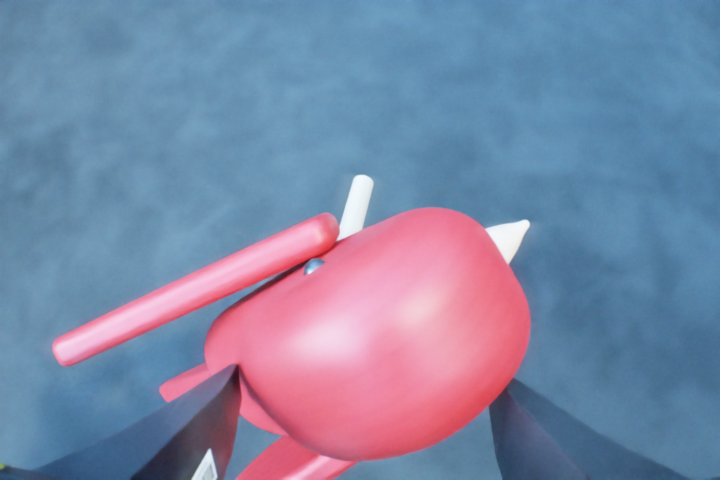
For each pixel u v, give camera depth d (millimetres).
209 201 374
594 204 352
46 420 305
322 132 395
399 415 86
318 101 409
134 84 439
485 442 287
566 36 431
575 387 297
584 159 370
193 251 357
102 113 427
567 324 316
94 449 76
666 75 406
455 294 89
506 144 380
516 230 129
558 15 444
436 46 430
